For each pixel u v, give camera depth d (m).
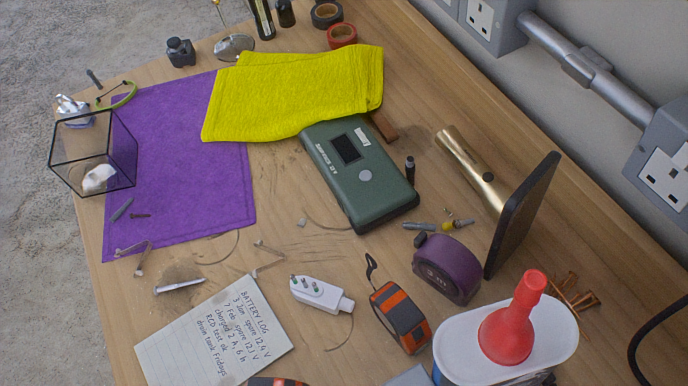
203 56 0.816
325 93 0.722
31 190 1.755
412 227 0.589
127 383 0.533
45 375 1.375
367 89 0.715
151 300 0.584
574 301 0.517
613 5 0.416
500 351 0.328
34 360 1.403
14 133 1.927
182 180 0.674
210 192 0.657
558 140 0.571
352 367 0.514
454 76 0.659
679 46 0.378
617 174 0.507
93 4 2.349
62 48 2.189
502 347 0.325
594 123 0.503
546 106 0.563
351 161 0.617
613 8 0.418
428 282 0.547
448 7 0.575
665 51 0.391
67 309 1.479
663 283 0.468
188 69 0.803
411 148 0.660
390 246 0.585
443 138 0.630
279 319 0.552
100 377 1.353
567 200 0.550
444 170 0.635
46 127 1.923
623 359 0.487
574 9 0.458
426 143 0.662
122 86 0.799
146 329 0.565
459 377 0.342
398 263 0.572
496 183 0.576
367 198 0.585
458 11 0.562
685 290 0.448
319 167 0.629
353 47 0.733
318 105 0.708
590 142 0.522
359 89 0.717
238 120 0.708
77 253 1.584
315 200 0.633
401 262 0.572
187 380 0.521
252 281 0.575
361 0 0.838
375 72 0.726
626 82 0.441
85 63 2.112
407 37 0.738
